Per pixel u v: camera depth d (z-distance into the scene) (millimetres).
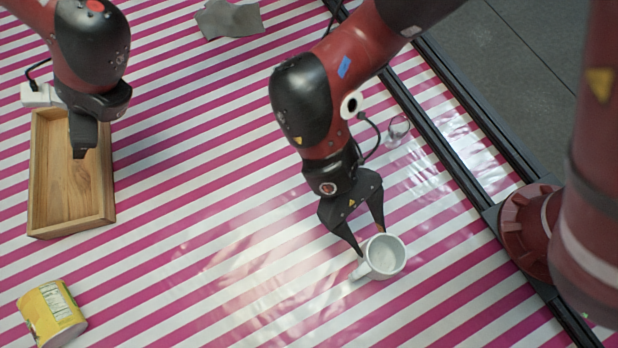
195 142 796
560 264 319
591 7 153
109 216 698
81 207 724
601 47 152
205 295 669
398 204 740
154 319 652
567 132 1671
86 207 724
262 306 661
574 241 262
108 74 462
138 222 723
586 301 308
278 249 703
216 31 914
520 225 659
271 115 824
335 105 424
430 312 658
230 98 842
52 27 403
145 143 794
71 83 468
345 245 706
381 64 467
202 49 900
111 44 427
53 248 702
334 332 645
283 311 658
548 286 642
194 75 868
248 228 719
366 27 435
